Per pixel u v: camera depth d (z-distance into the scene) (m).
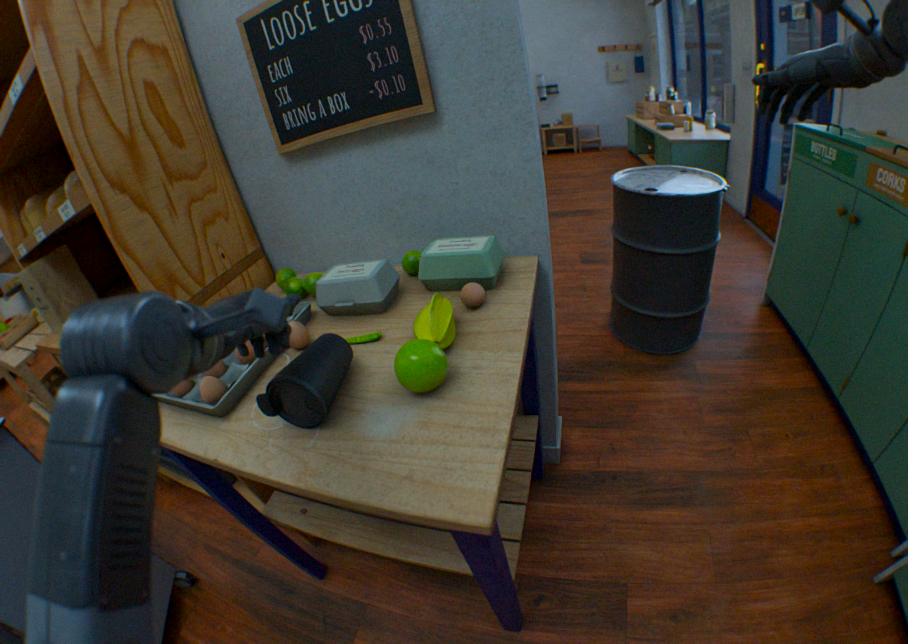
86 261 1.066
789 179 1.210
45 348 0.823
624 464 1.129
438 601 0.889
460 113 0.641
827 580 0.596
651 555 0.857
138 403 0.172
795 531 0.746
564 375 1.545
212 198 0.778
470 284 0.617
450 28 0.547
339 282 0.662
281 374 0.433
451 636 0.798
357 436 0.442
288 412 0.463
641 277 1.374
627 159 4.584
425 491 0.360
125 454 0.153
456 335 0.579
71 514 0.117
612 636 0.709
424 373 0.447
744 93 2.087
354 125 0.682
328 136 0.708
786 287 1.338
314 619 0.875
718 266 1.977
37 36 0.318
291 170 0.801
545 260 0.782
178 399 0.530
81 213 0.741
